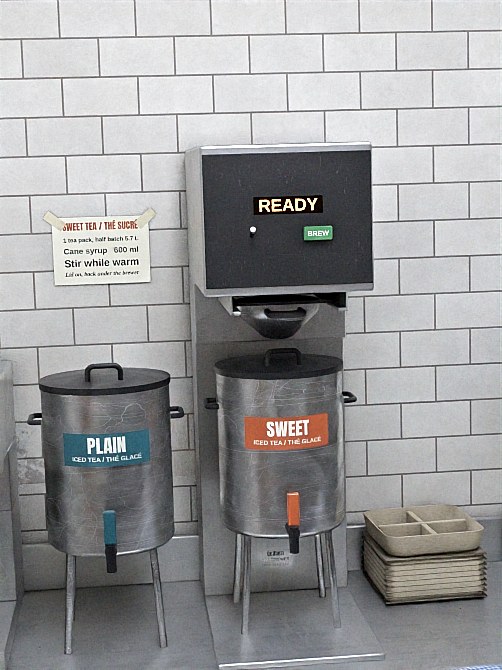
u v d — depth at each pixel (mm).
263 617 2424
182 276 2623
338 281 2167
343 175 2144
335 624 2353
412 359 2700
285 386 2256
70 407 2228
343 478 2381
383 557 2501
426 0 2604
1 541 2459
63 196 2575
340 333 2479
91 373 2321
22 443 2632
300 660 2211
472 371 2718
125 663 2246
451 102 2637
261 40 2578
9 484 2447
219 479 2527
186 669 2211
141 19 2547
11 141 2550
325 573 2576
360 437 2710
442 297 2690
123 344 2628
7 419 2441
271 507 2288
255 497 2295
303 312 2215
